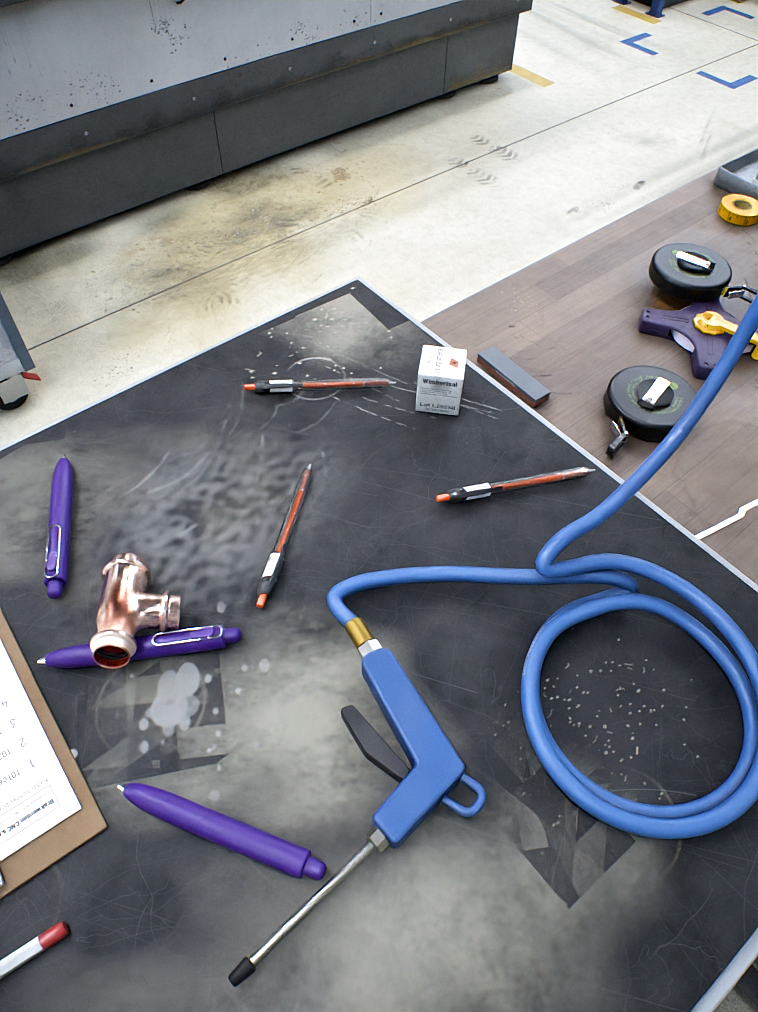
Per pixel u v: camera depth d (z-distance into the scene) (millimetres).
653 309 928
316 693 504
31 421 2026
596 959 408
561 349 908
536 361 893
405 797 443
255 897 426
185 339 2243
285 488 615
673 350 909
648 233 1069
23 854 436
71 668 514
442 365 642
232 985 399
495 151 2984
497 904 425
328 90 2821
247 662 518
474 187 2807
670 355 903
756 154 1184
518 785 468
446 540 584
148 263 2484
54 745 477
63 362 2175
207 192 2767
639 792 465
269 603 548
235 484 617
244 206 2708
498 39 3202
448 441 649
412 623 539
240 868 436
